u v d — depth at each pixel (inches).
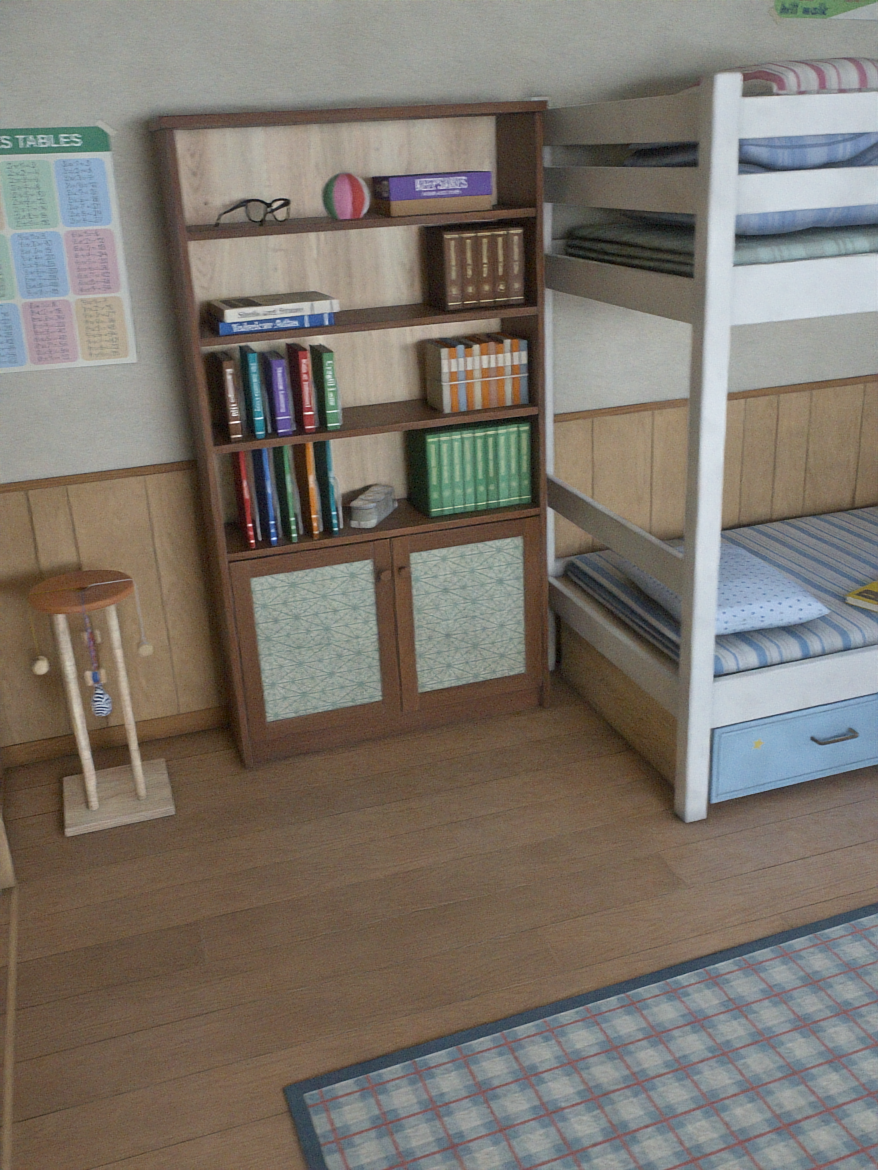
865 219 101.40
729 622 111.43
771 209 92.58
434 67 117.70
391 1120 79.25
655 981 90.94
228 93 112.39
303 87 114.37
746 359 141.22
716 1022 86.44
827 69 99.78
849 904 99.03
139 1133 79.52
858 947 93.51
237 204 112.39
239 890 105.15
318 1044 86.60
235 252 117.18
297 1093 81.93
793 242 97.82
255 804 118.86
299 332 111.30
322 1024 88.54
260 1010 90.32
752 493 148.16
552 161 124.98
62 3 105.36
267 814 116.96
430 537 123.13
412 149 119.27
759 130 89.91
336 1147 77.33
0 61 105.37
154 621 128.39
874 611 117.36
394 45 115.74
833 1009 87.12
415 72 117.28
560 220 127.56
